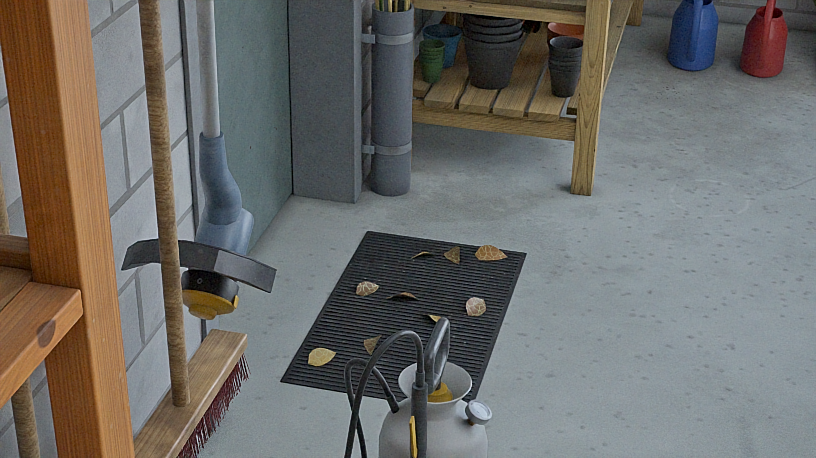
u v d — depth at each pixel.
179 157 2.275
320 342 2.873
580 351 2.869
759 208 3.454
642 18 4.674
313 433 2.607
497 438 2.603
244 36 2.966
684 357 2.856
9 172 1.723
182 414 1.962
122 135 2.043
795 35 4.553
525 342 2.896
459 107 3.469
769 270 3.180
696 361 2.844
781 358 2.859
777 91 4.127
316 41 3.247
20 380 0.725
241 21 2.934
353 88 3.283
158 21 1.692
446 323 2.091
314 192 3.452
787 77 4.227
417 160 3.665
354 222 3.353
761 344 2.904
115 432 0.859
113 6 1.951
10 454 1.828
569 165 3.654
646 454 2.568
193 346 2.462
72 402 0.829
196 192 2.350
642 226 3.359
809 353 2.877
